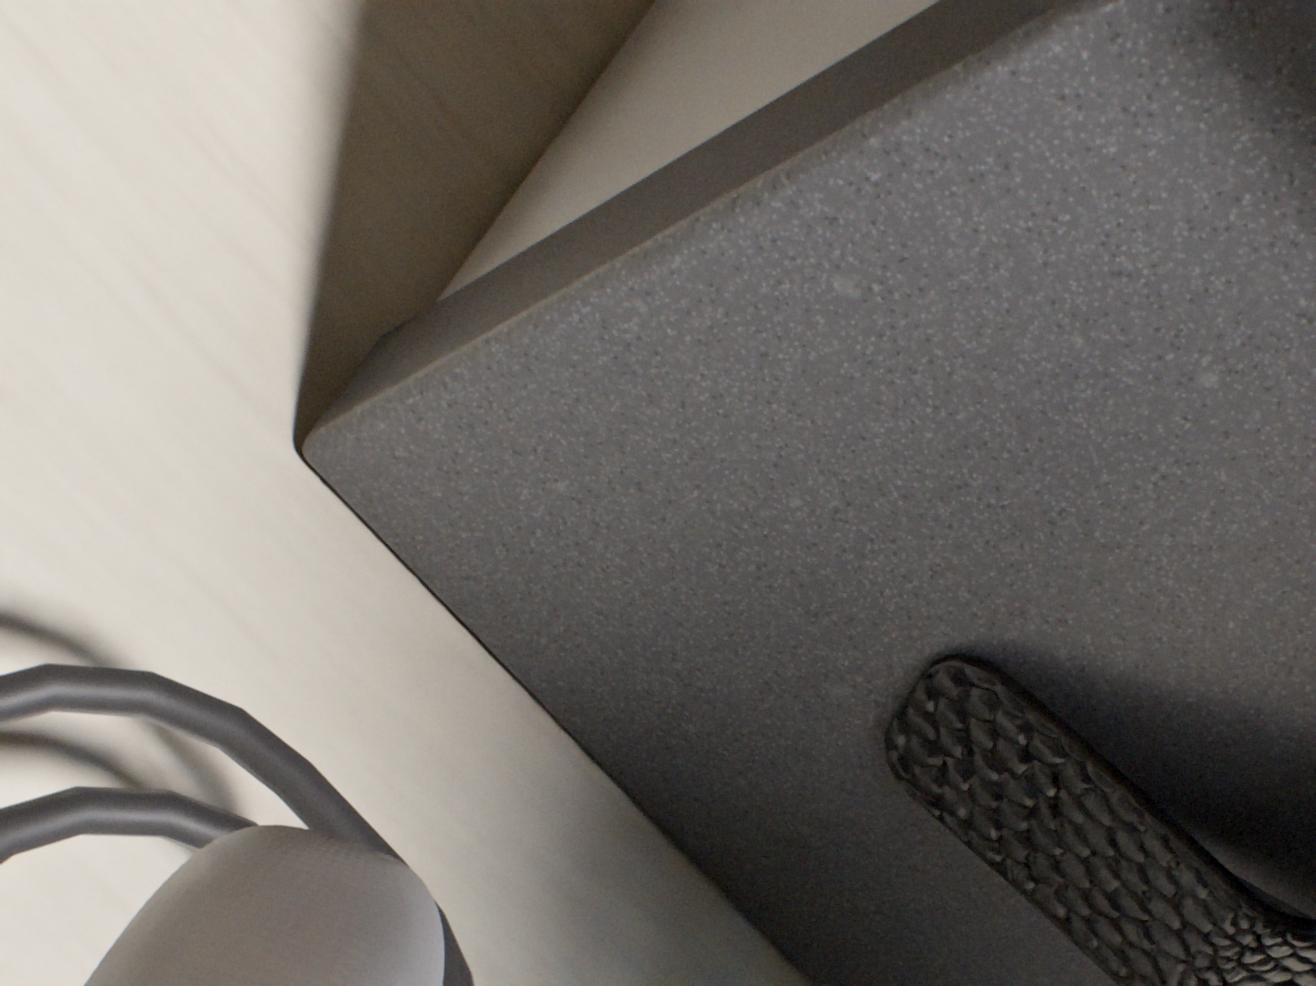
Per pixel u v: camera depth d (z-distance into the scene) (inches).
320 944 5.93
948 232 10.49
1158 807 12.28
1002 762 12.67
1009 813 12.88
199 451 12.76
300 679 12.94
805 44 12.61
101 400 12.36
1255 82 9.43
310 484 13.29
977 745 12.71
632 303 11.45
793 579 12.54
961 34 10.19
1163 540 11.44
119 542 12.26
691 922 14.82
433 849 13.39
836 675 13.01
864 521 12.03
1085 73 9.66
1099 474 11.26
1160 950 12.75
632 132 13.89
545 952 13.85
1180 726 12.38
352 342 13.76
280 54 13.82
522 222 14.14
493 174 14.95
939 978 14.86
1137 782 12.83
